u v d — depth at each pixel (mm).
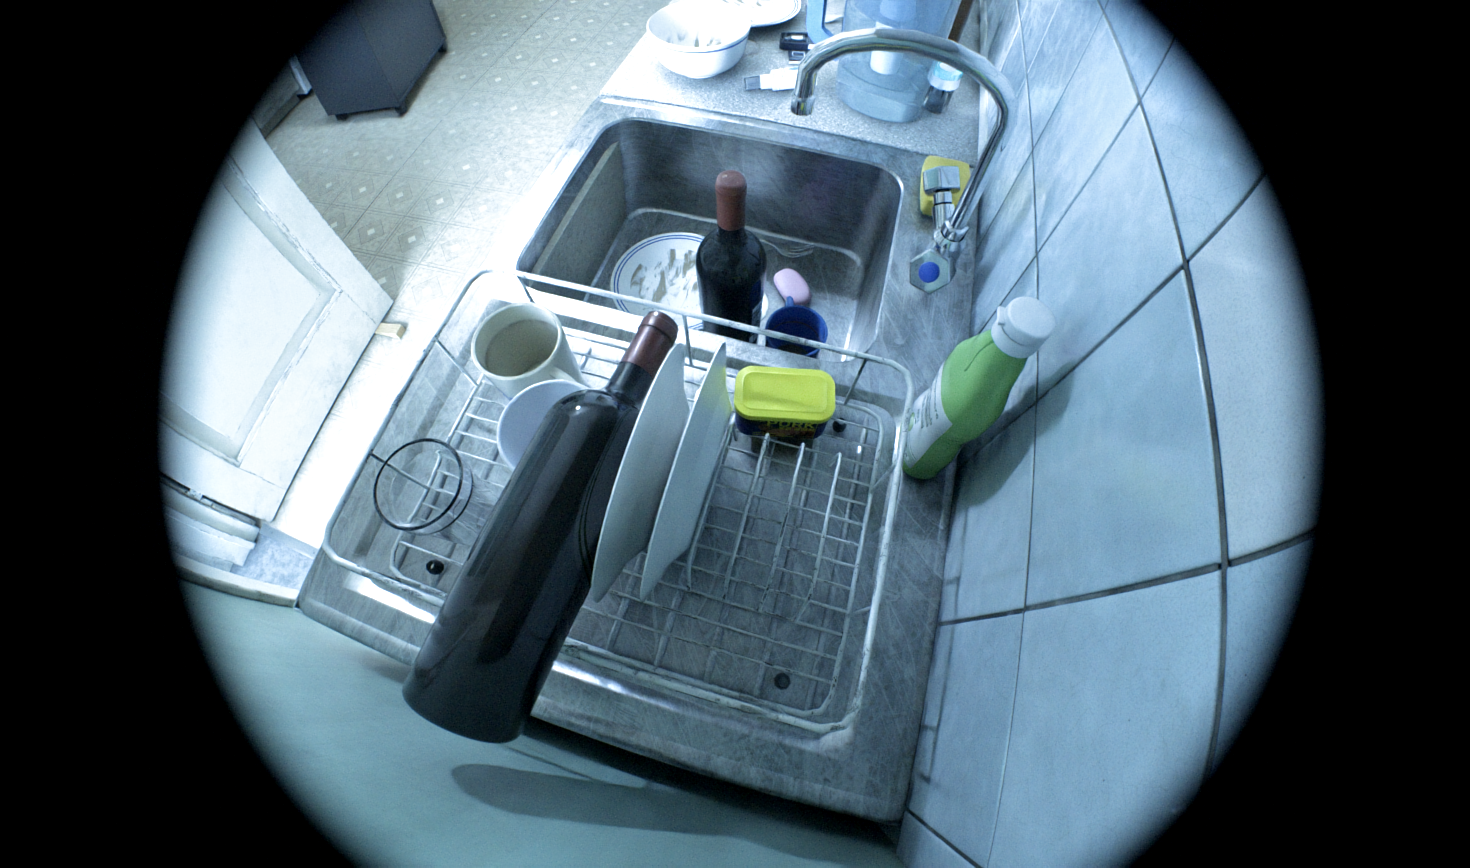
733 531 465
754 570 467
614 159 748
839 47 406
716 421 333
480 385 541
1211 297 200
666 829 306
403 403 521
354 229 1760
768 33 828
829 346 439
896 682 423
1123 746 185
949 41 381
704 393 307
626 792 356
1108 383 273
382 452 500
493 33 2336
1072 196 370
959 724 340
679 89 751
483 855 198
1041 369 366
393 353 1535
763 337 758
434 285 1646
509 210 1790
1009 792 253
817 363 552
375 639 424
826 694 425
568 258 700
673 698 420
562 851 231
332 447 1400
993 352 339
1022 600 308
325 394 1412
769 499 477
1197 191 218
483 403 532
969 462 468
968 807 289
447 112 2049
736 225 502
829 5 880
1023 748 256
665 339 384
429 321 1586
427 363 542
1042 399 352
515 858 207
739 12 737
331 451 1395
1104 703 206
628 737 401
